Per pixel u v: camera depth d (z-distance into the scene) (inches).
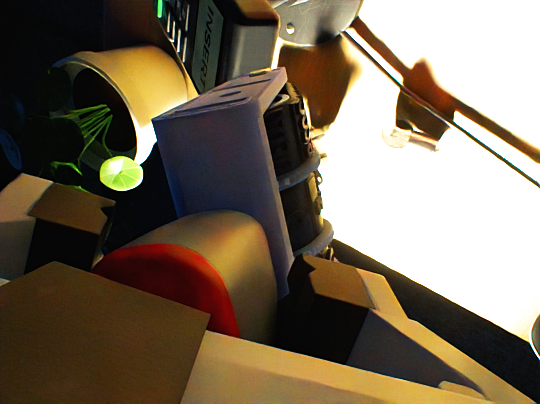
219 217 3.51
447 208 20.07
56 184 3.58
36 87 18.86
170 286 2.76
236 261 3.14
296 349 3.54
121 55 21.26
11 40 87.18
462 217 19.95
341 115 20.33
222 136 3.89
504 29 16.33
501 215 19.19
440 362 3.02
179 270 2.74
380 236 22.11
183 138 3.95
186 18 15.02
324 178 22.07
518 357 69.56
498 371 72.14
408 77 18.43
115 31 23.66
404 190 20.57
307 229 4.56
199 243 2.97
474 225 19.87
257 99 3.89
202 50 14.27
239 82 5.29
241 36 12.35
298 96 4.76
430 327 74.10
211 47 13.64
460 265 20.96
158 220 61.03
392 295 3.70
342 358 3.52
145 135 20.79
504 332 68.78
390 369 3.26
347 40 18.58
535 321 19.10
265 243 3.92
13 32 86.05
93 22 77.02
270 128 4.21
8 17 84.95
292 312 3.90
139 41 23.29
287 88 5.12
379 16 17.92
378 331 3.34
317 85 20.22
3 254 2.97
